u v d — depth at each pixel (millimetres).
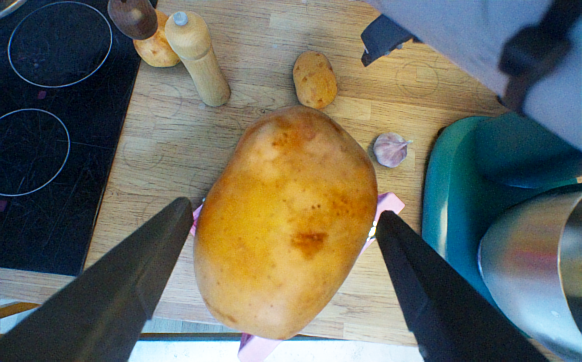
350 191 97
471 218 386
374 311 387
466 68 57
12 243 384
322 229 92
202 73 361
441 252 376
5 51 450
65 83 441
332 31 489
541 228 248
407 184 431
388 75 474
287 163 94
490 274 303
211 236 93
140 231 83
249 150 98
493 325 63
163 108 444
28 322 55
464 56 52
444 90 471
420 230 415
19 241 385
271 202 90
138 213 405
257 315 88
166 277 84
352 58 478
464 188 395
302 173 93
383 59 480
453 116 460
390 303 390
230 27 483
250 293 86
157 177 418
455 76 478
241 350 210
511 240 274
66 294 62
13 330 54
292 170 93
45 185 403
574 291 339
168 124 438
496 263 291
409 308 78
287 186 91
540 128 312
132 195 411
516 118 349
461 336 60
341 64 475
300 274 86
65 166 411
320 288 90
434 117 459
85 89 440
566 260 352
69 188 404
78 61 451
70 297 61
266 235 87
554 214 245
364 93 464
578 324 319
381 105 460
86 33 463
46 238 387
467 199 392
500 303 299
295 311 88
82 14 471
